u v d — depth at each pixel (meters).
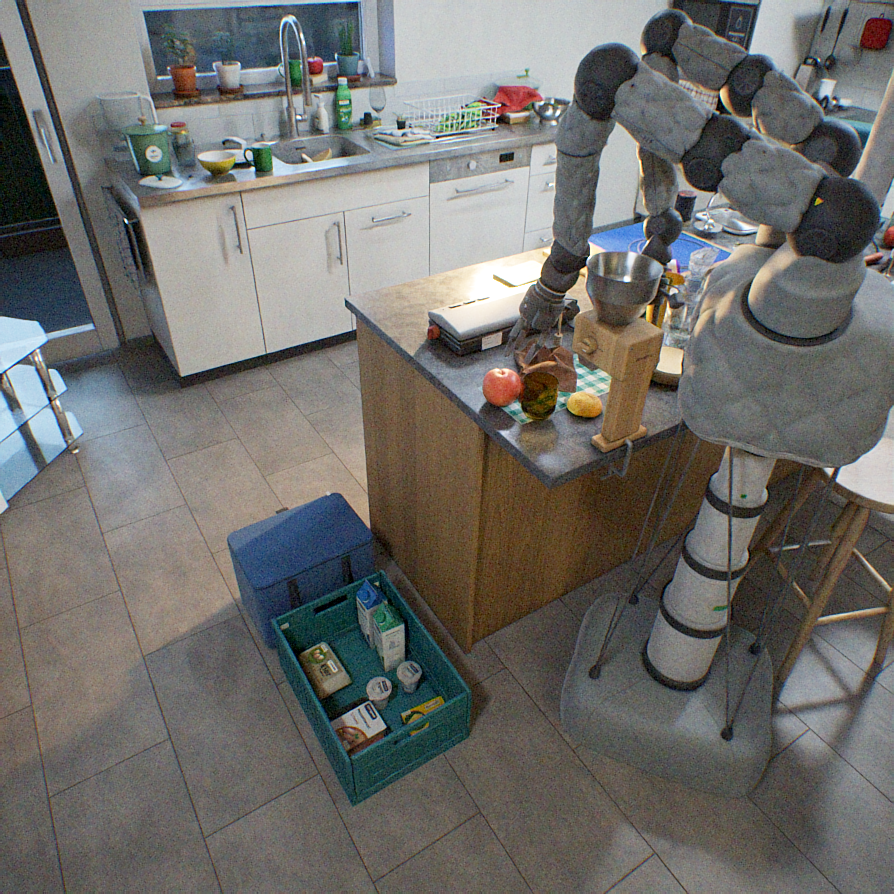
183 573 2.322
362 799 1.734
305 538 2.063
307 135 3.333
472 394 1.571
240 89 3.162
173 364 3.176
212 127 3.161
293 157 3.299
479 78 3.751
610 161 4.582
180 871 1.606
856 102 4.023
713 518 1.497
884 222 2.507
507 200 3.565
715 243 2.319
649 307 1.783
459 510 1.794
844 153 1.190
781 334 1.085
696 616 1.649
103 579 2.296
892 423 3.082
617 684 1.810
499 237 3.664
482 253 3.659
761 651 1.527
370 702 1.899
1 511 2.457
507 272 2.076
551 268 1.346
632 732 1.749
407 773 1.793
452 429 1.681
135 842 1.654
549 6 3.760
